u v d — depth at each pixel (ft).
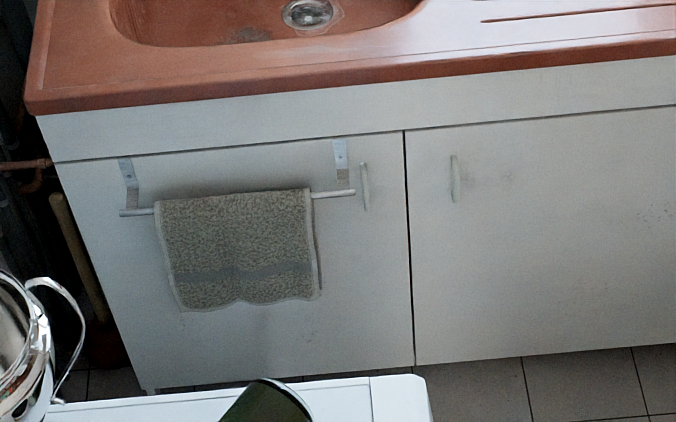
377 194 5.765
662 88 5.317
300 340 6.696
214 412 3.968
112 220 5.805
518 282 6.385
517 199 5.852
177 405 3.997
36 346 3.065
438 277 6.311
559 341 6.851
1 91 7.058
